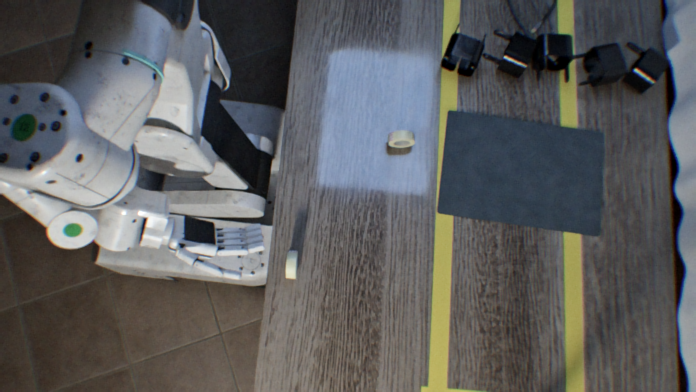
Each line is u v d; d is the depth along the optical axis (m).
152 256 1.605
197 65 0.913
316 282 1.187
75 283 1.962
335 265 1.195
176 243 1.037
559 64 1.294
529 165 1.244
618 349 1.163
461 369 1.151
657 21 1.330
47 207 0.922
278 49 2.164
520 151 1.251
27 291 1.954
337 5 1.329
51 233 0.951
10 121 0.596
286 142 1.253
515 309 1.179
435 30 1.317
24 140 0.585
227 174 1.323
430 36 1.314
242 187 1.428
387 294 1.183
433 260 1.200
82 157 0.610
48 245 1.990
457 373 1.150
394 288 1.186
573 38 1.317
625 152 1.257
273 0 2.210
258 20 2.190
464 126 1.262
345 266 1.195
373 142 1.255
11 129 0.593
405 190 1.232
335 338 1.162
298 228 1.212
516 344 1.163
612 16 1.331
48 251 1.986
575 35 1.319
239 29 2.181
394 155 1.249
